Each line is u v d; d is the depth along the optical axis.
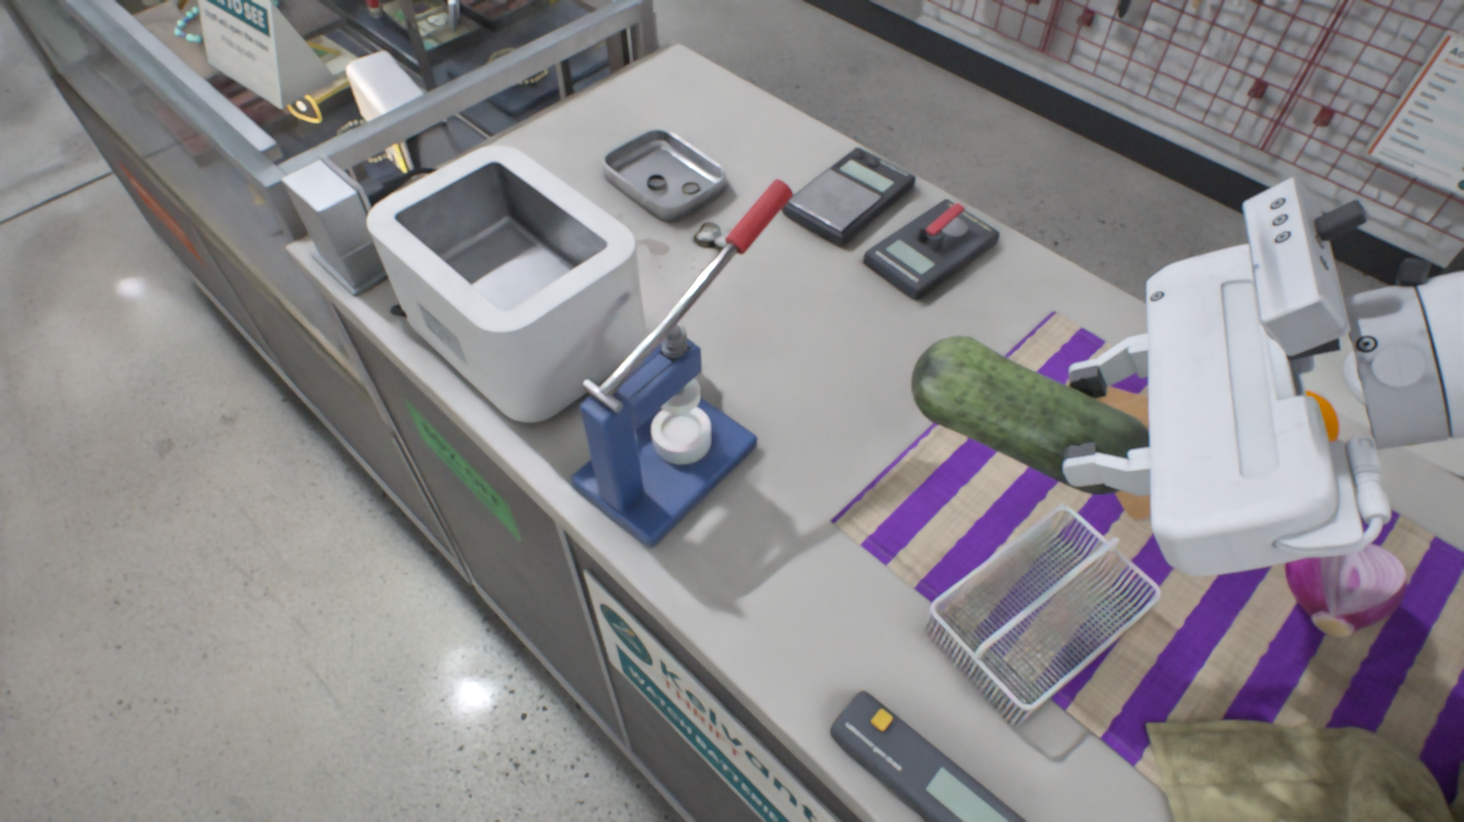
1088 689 0.612
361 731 1.496
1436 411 0.389
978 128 2.511
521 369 0.686
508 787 1.441
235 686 1.543
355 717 1.510
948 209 0.894
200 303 2.102
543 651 1.391
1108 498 0.705
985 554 0.676
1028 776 0.580
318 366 1.347
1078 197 2.329
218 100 0.951
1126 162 2.417
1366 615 0.593
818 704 0.608
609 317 0.722
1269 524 0.386
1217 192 2.299
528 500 0.827
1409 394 0.390
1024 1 2.379
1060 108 2.484
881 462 0.729
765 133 0.999
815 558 0.676
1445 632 0.637
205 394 1.936
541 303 0.666
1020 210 2.298
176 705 1.523
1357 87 1.940
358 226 0.811
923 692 0.613
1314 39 1.945
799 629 0.641
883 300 0.841
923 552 0.677
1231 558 0.404
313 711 1.516
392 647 1.585
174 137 1.538
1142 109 2.318
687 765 1.045
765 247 0.886
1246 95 2.114
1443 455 0.920
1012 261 0.873
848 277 0.860
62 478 1.804
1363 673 0.619
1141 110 2.321
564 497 0.709
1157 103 2.240
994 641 0.578
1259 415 0.425
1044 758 0.586
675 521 0.685
